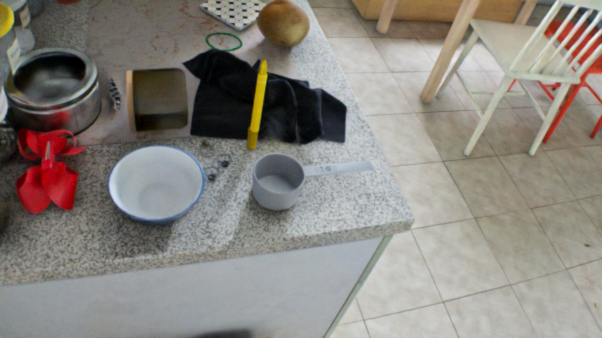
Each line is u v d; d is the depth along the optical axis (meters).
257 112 0.584
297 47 0.810
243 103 0.689
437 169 1.956
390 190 0.630
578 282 1.684
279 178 0.608
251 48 0.784
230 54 0.682
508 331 1.505
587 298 1.641
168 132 0.630
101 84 0.670
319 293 0.710
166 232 0.532
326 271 0.653
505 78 1.775
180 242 0.527
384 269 1.596
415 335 1.452
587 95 2.587
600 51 1.672
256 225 0.559
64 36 0.733
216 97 0.687
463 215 1.813
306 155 0.646
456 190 1.895
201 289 0.599
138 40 0.751
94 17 0.776
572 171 2.106
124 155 0.536
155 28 0.780
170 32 0.779
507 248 1.740
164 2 0.837
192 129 0.639
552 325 1.544
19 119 0.566
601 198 2.020
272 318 0.744
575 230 1.861
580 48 1.996
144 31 0.770
